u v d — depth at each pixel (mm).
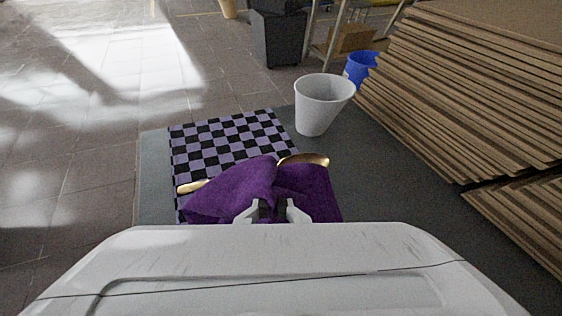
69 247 818
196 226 106
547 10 188
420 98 243
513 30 153
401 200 238
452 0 211
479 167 211
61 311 60
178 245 90
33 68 1804
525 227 192
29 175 1048
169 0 3339
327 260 82
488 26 163
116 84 1630
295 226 107
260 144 297
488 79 171
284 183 214
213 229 103
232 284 72
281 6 1286
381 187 250
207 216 216
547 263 185
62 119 1343
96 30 2427
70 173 1057
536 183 171
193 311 62
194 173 262
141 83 1640
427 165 272
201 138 305
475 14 179
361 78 1174
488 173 205
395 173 264
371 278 75
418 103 246
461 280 70
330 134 312
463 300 64
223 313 62
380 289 71
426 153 263
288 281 74
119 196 969
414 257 84
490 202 214
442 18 186
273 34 1445
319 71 1774
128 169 1074
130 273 75
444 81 211
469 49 175
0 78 1690
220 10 2972
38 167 1082
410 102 259
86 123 1317
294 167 219
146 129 1280
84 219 895
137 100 1486
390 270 77
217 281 73
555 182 156
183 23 2596
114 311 62
